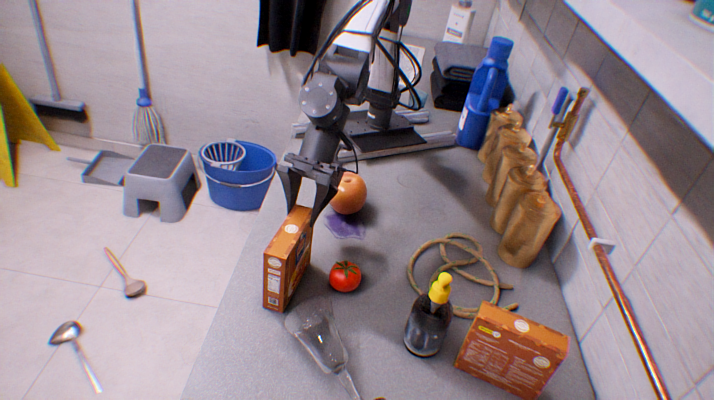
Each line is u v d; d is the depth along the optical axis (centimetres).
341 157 114.6
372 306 81.1
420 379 71.1
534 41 134.5
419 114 135.9
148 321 175.1
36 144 251.3
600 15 44.5
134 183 208.5
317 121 69.0
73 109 230.8
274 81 220.8
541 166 114.0
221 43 211.7
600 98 89.7
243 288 80.1
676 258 61.3
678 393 56.5
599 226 82.4
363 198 96.7
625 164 77.4
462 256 94.5
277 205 98.8
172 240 209.9
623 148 78.9
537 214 85.9
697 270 57.1
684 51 32.7
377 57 101.8
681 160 63.5
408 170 116.8
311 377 68.8
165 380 157.9
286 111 230.0
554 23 120.7
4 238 196.0
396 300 82.9
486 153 122.9
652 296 64.8
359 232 95.8
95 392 150.8
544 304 87.2
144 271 193.7
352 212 97.5
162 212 215.7
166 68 221.7
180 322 176.9
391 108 119.2
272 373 68.4
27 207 212.6
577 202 85.9
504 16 173.4
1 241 194.5
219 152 234.5
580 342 82.3
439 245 96.2
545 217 85.7
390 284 85.7
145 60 220.1
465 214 105.8
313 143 73.1
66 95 235.6
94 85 230.7
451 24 177.5
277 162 249.1
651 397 61.2
